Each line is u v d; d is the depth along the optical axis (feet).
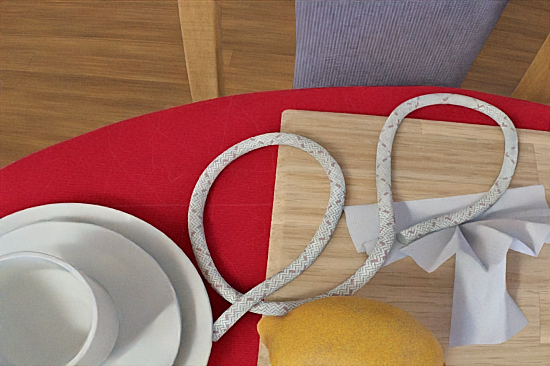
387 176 1.168
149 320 1.034
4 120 4.126
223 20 4.598
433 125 1.264
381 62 1.905
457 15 1.667
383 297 1.081
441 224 1.094
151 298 1.049
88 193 1.218
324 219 1.129
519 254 1.123
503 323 0.991
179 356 1.027
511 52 4.523
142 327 1.031
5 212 1.191
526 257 1.120
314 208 1.166
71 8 4.675
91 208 1.143
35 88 4.265
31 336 1.000
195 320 1.051
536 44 4.583
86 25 4.575
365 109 1.327
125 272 1.077
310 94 1.345
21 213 1.133
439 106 1.337
